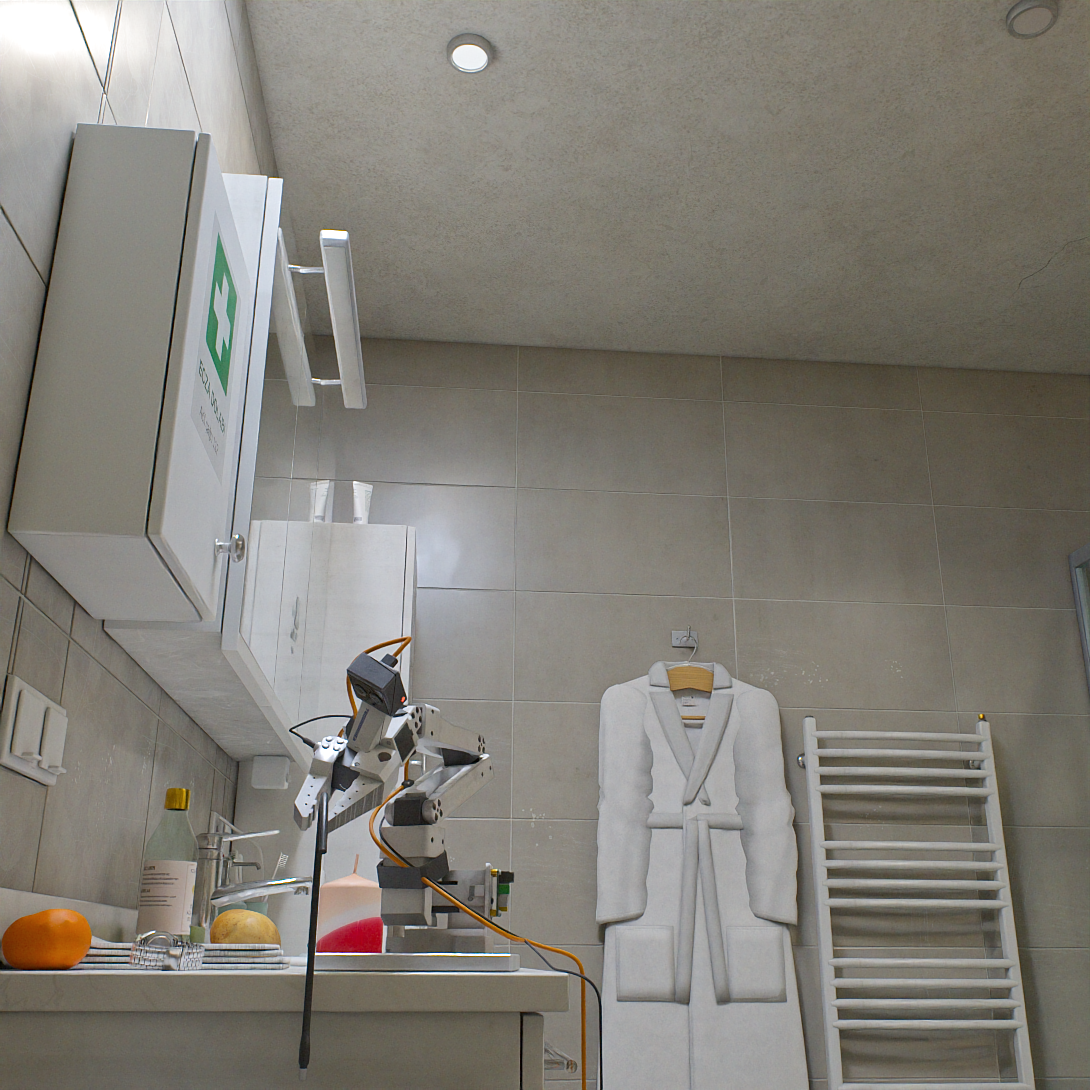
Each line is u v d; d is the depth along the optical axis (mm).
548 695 3031
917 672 3151
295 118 2465
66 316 1145
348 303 1993
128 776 1533
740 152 2562
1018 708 3144
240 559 1340
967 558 3280
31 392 1115
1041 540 3322
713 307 3173
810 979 2855
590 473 3256
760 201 2728
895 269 2994
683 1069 2700
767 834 2898
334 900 1224
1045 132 2496
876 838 2988
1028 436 3434
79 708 1313
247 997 936
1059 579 3286
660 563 3185
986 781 2986
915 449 3382
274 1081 927
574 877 2883
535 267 2993
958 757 2988
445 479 3208
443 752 1186
